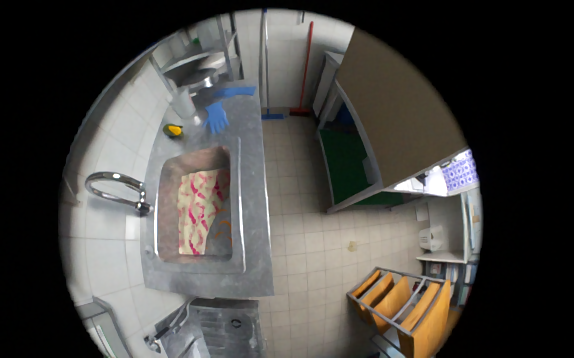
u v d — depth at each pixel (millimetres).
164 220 536
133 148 395
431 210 1355
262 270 462
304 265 1348
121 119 268
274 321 1277
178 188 650
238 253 466
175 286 451
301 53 736
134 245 433
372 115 484
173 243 586
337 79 638
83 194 173
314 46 621
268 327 1268
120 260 339
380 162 536
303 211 1408
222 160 620
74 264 118
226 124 526
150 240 468
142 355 251
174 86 548
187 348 522
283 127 1529
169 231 566
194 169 649
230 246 632
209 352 662
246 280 458
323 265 1347
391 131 402
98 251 236
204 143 514
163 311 518
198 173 663
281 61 858
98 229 247
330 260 1352
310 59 802
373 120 492
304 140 1507
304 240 1376
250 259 466
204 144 514
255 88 563
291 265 1348
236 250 467
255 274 460
